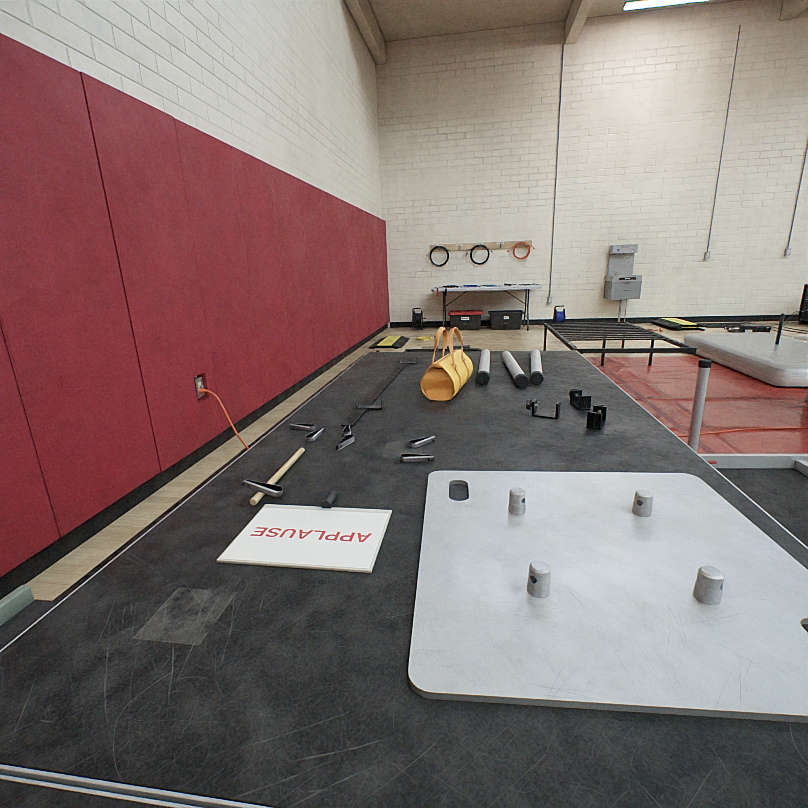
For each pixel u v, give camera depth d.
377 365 2.410
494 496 0.983
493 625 0.632
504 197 7.894
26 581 1.739
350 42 6.125
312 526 0.902
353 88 6.295
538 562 0.689
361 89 6.729
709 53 6.904
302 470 1.172
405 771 0.462
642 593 0.682
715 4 6.731
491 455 1.220
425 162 7.929
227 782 0.458
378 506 0.980
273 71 3.826
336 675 0.575
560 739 0.488
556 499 0.961
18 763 0.484
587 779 0.449
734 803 0.425
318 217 4.775
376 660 0.595
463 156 7.811
